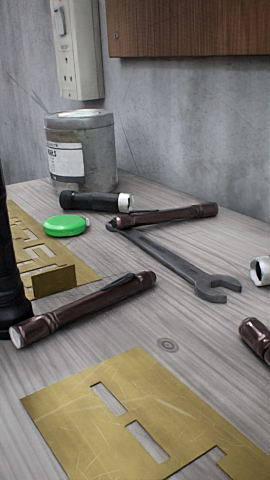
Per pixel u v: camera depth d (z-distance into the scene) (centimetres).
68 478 22.5
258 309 35.8
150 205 60.2
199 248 46.9
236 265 43.0
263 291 38.3
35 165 117.5
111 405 26.9
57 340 33.2
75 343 32.8
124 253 46.6
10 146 132.0
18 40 105.7
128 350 31.5
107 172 65.1
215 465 22.8
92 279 41.5
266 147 50.2
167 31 56.5
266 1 43.1
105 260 45.3
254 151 51.8
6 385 29.0
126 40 64.6
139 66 67.0
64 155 62.7
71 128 60.9
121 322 35.0
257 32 44.9
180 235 50.3
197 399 26.9
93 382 28.7
